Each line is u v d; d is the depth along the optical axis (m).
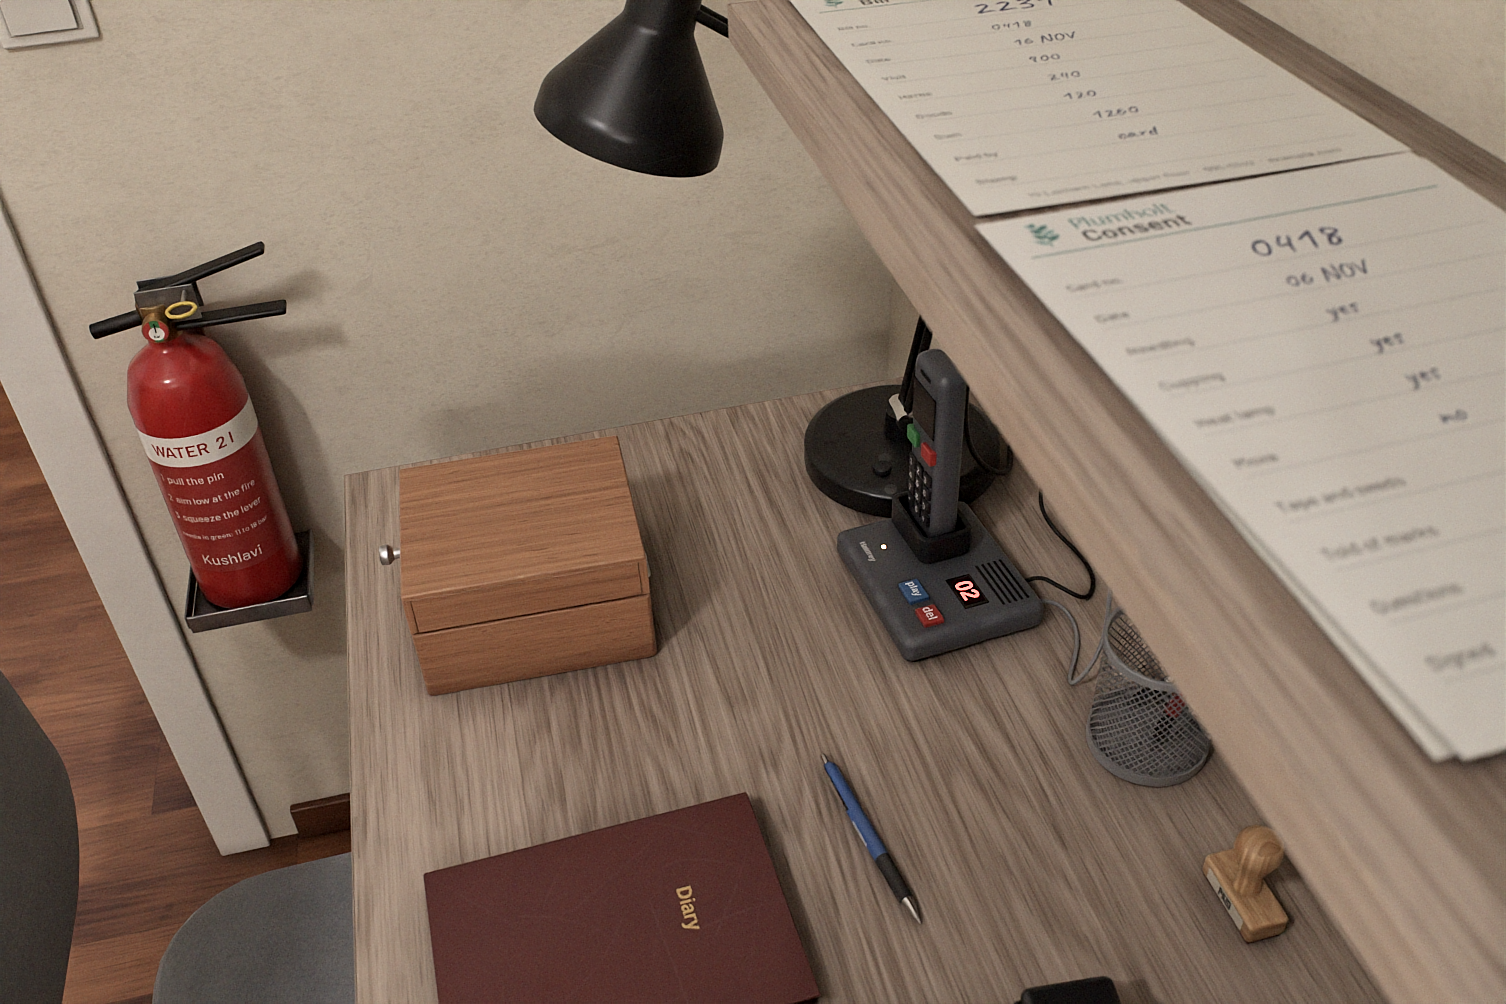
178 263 1.291
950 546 1.020
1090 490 0.415
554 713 0.955
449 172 1.305
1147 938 0.795
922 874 0.837
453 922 0.799
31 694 2.029
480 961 0.777
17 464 2.504
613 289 1.428
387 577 1.076
